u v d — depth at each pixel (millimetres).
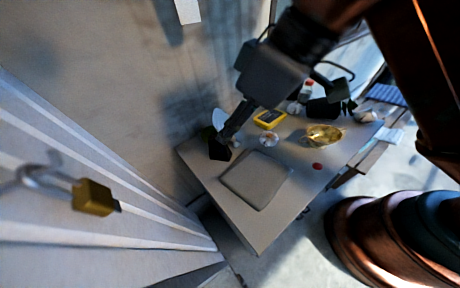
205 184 383
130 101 336
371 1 93
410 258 530
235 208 335
